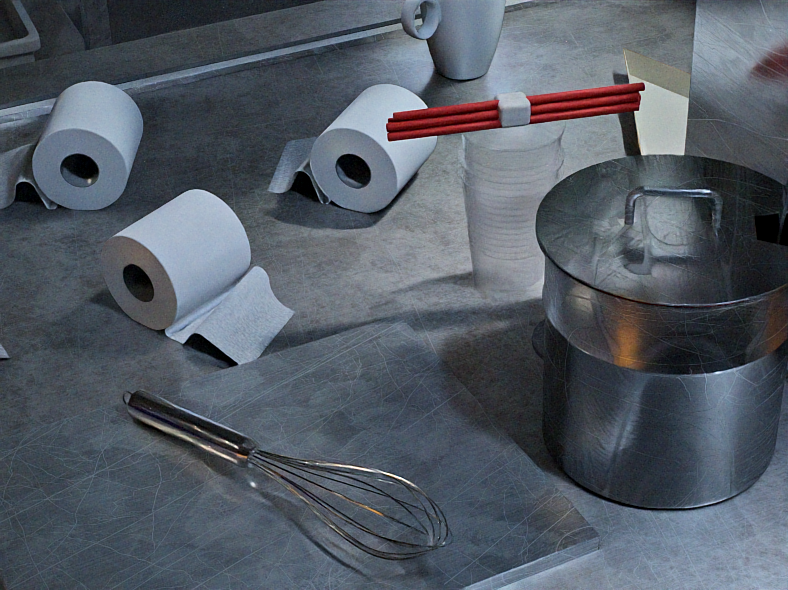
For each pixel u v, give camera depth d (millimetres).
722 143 1352
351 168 1511
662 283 1104
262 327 1367
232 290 1377
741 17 1285
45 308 1400
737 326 1110
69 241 1479
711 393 1136
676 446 1158
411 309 1389
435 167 1565
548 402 1217
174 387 1294
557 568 1149
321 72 1715
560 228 1157
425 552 1106
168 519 1177
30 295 1415
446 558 1142
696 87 1367
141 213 1512
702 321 1102
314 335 1364
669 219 1164
